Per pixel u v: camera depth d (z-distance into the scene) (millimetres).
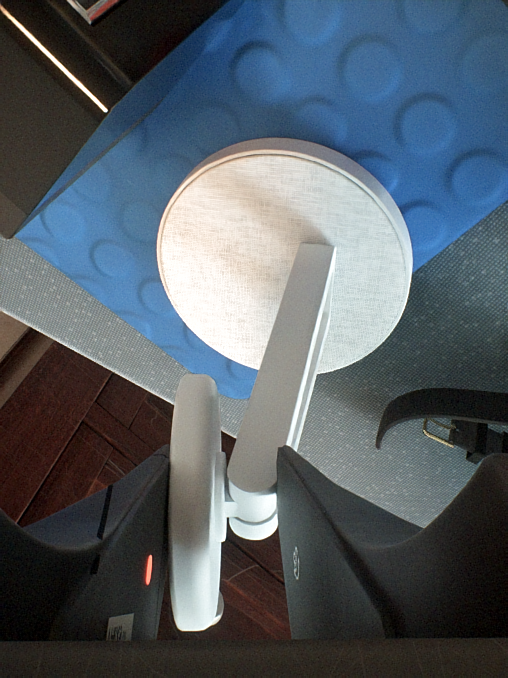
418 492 317
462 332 254
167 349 293
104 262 271
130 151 236
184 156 232
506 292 239
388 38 193
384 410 287
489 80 193
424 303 250
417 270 242
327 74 203
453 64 193
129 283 275
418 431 292
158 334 289
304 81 206
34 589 53
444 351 262
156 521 117
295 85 208
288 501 126
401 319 257
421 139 209
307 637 107
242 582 587
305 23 196
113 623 81
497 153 206
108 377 579
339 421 300
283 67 205
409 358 268
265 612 591
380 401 286
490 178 211
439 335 258
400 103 203
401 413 268
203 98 217
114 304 284
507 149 204
